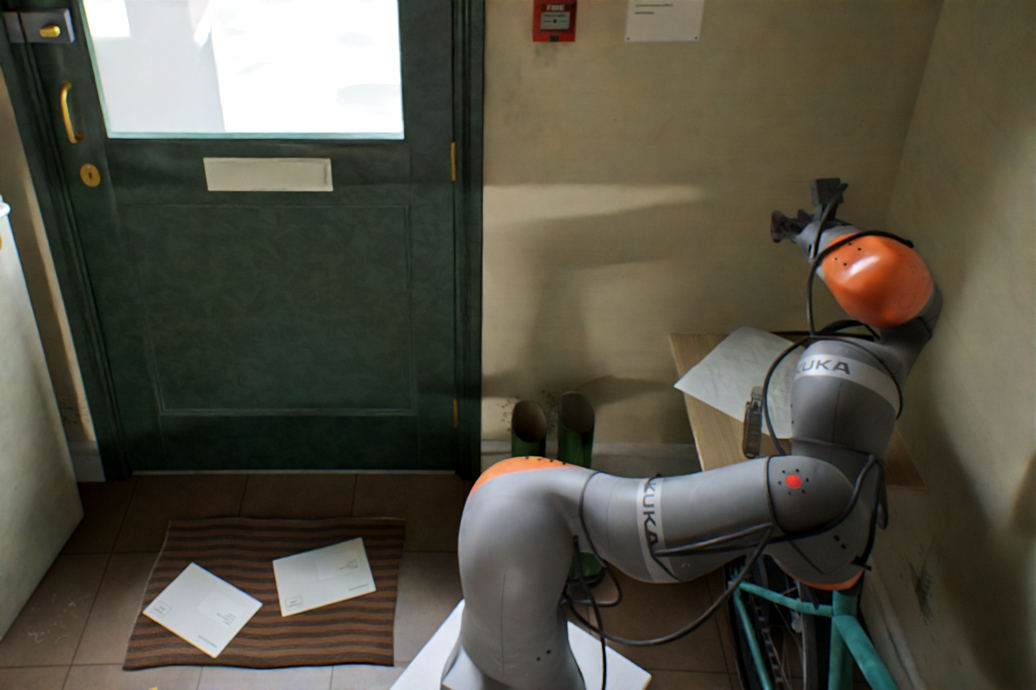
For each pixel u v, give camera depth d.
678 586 2.763
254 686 2.563
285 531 2.903
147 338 2.824
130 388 2.913
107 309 2.771
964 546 2.204
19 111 2.446
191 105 2.470
